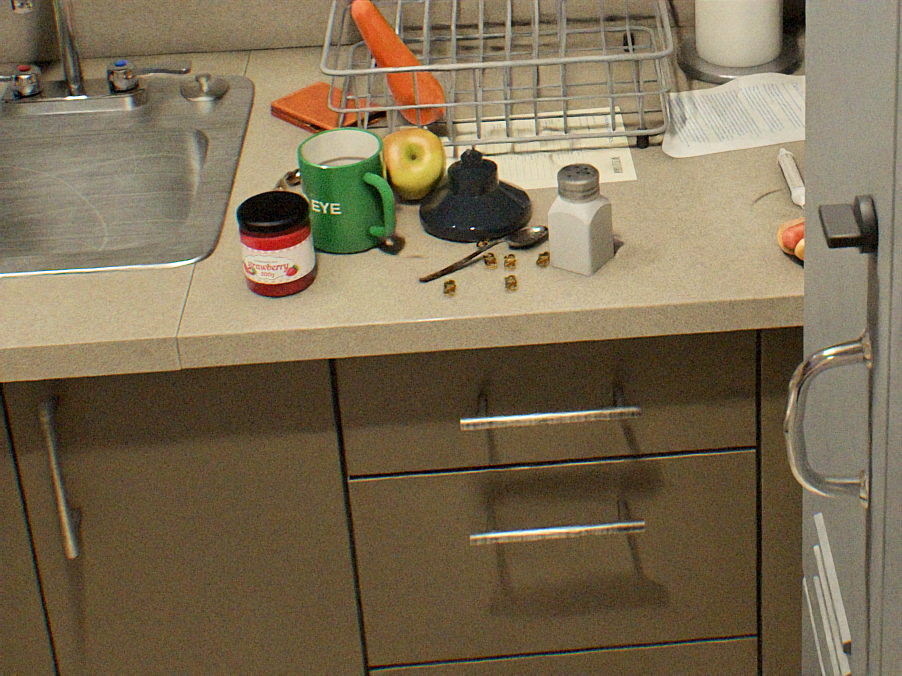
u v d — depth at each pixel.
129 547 1.922
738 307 1.838
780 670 2.080
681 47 2.299
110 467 1.881
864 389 1.073
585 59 2.035
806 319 1.309
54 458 1.819
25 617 1.943
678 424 1.934
